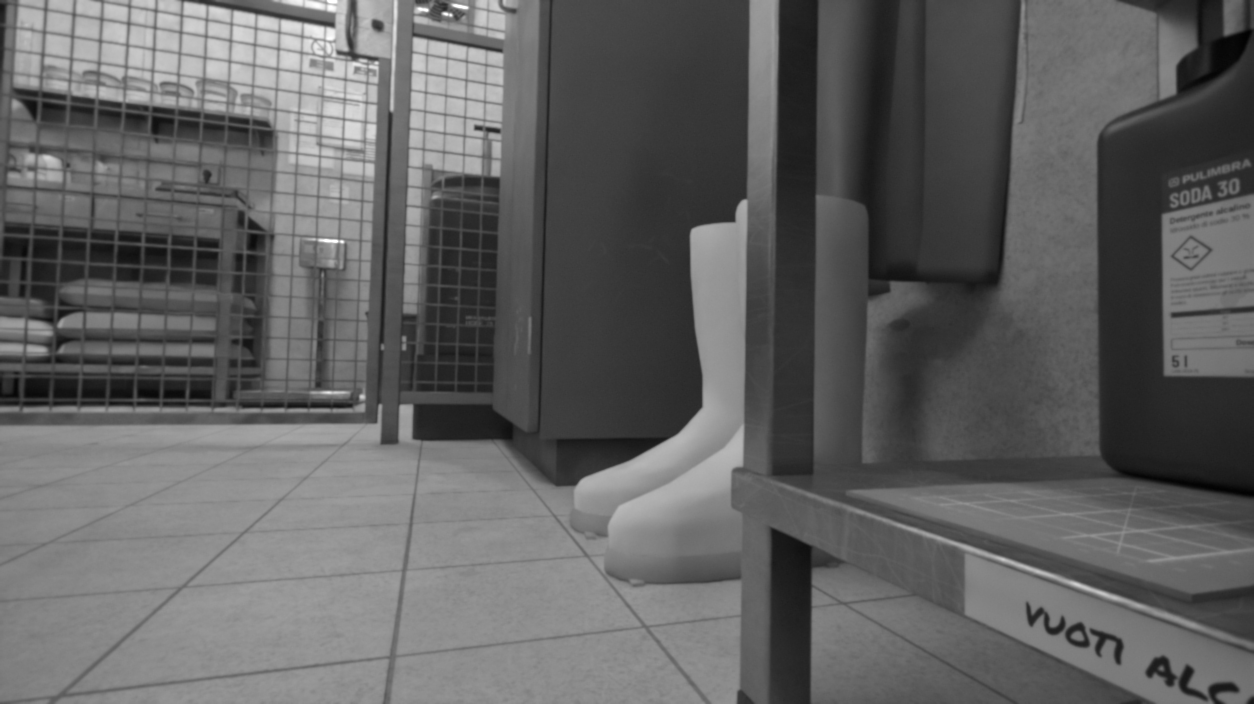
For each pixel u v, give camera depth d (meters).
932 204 0.743
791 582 0.327
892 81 0.774
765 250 0.335
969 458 0.735
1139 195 0.345
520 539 0.685
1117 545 0.193
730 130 1.108
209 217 2.551
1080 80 0.623
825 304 0.612
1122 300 0.352
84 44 2.954
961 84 0.735
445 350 1.624
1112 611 0.155
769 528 0.324
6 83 1.601
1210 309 0.311
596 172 1.024
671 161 1.069
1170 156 0.332
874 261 0.765
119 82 2.894
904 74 0.767
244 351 2.911
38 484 0.922
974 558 0.195
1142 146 0.344
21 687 0.354
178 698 0.346
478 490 0.953
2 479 0.954
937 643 0.441
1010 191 0.694
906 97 0.764
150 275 3.011
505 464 1.218
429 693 0.358
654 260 1.053
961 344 0.752
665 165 1.065
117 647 0.406
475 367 1.576
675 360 1.060
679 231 1.070
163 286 2.566
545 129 1.001
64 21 2.931
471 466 1.183
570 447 1.006
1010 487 0.294
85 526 0.697
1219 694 0.134
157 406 2.541
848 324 0.623
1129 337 0.347
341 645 0.416
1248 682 0.129
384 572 0.565
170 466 1.106
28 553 0.597
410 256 3.400
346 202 3.302
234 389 3.110
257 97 3.019
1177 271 0.326
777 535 0.325
